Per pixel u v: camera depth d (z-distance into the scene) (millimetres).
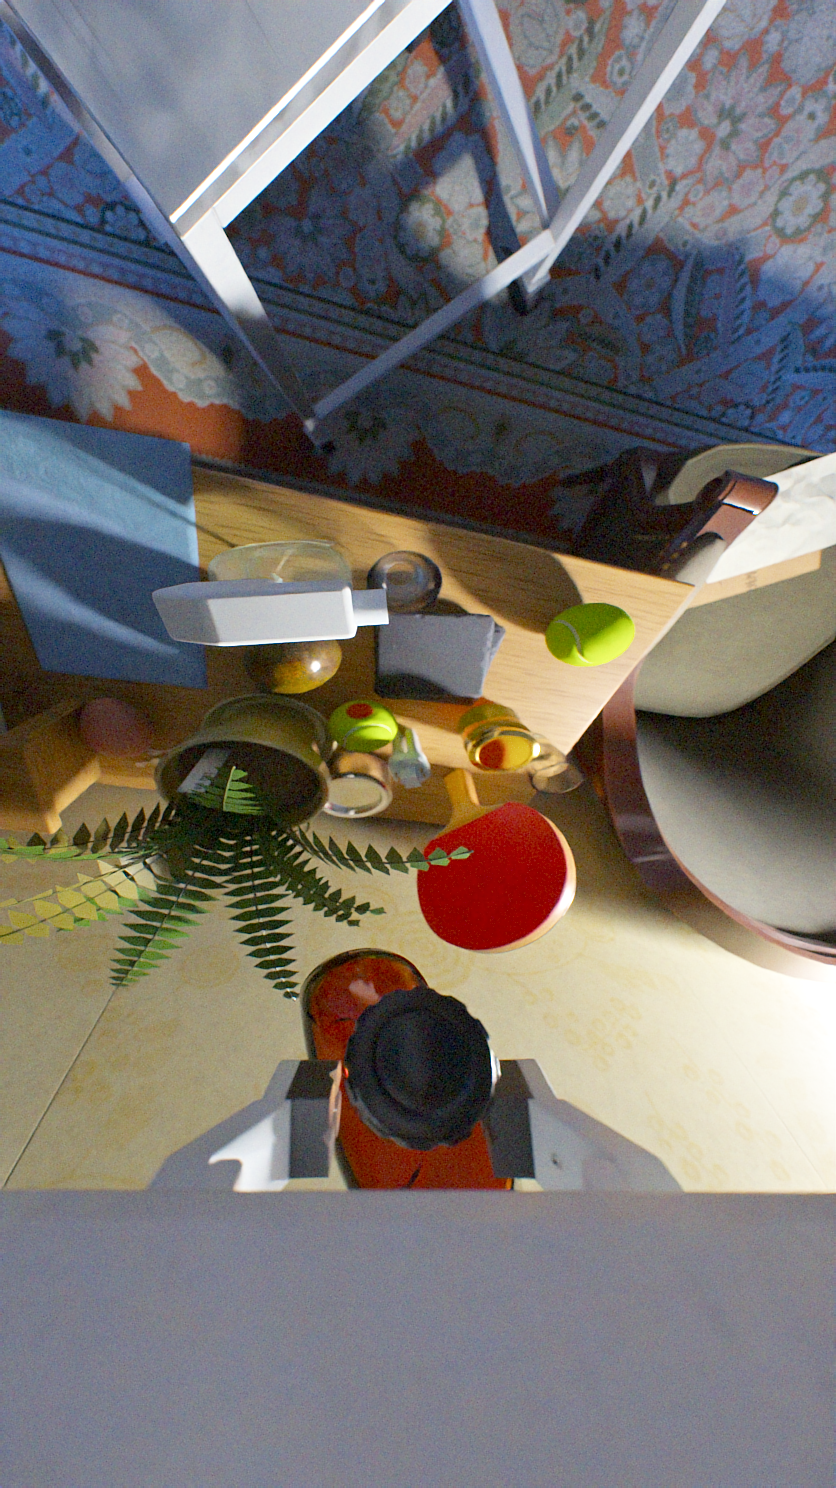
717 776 702
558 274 704
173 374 775
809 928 481
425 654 371
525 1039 354
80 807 487
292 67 195
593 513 703
